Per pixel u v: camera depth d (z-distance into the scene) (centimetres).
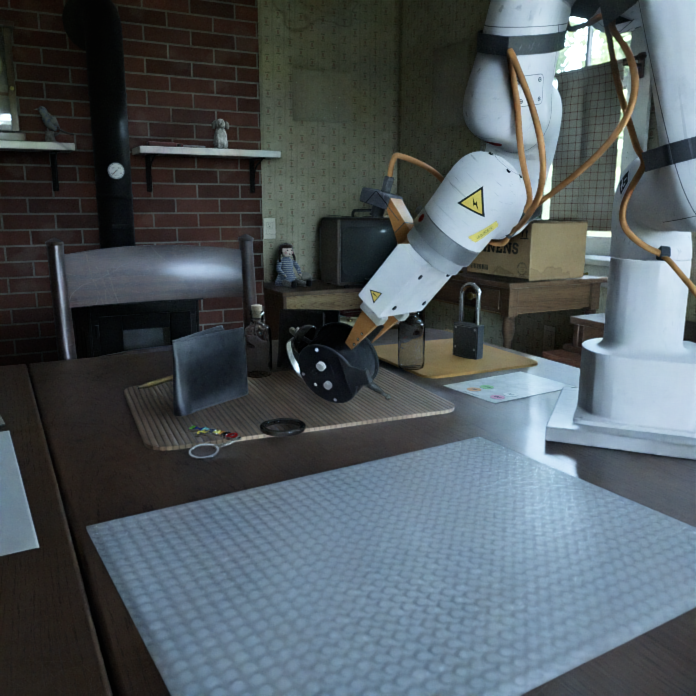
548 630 40.6
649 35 57.6
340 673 36.4
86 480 62.2
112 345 246.4
